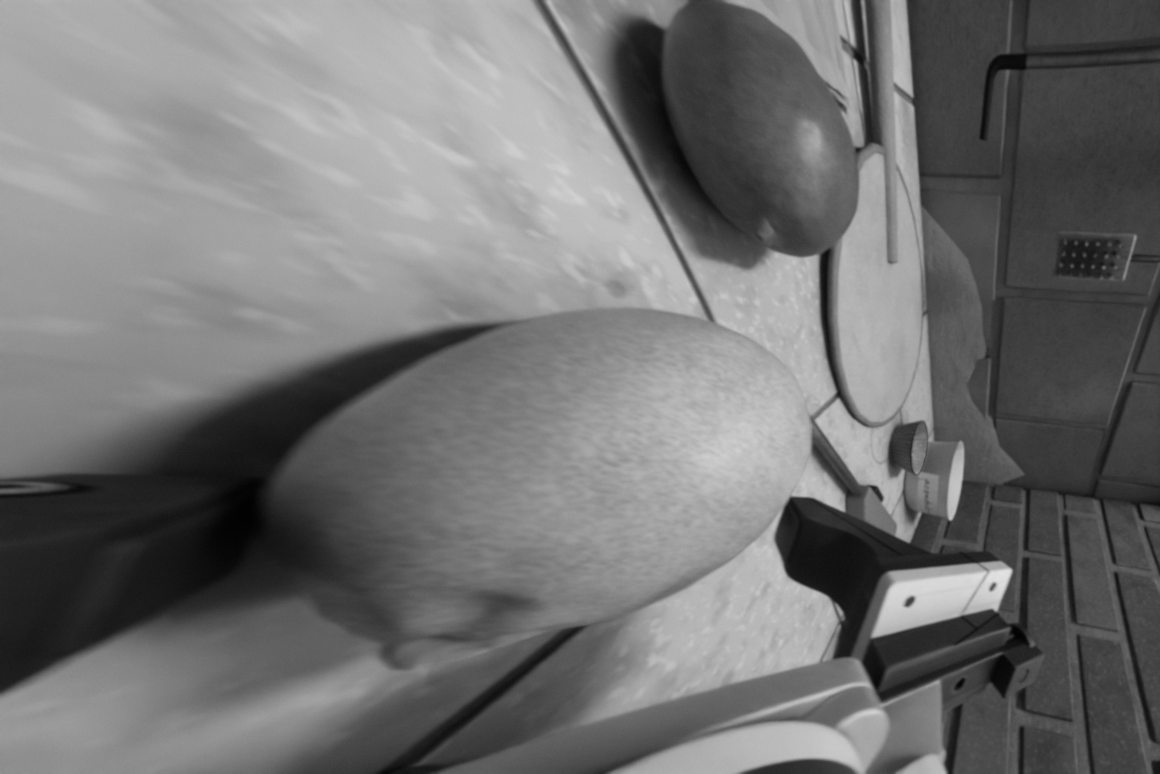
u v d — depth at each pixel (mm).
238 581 81
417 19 92
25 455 70
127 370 73
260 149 79
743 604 195
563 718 127
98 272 72
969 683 85
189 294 75
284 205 80
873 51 247
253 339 79
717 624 180
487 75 99
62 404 71
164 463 76
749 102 116
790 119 121
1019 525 569
